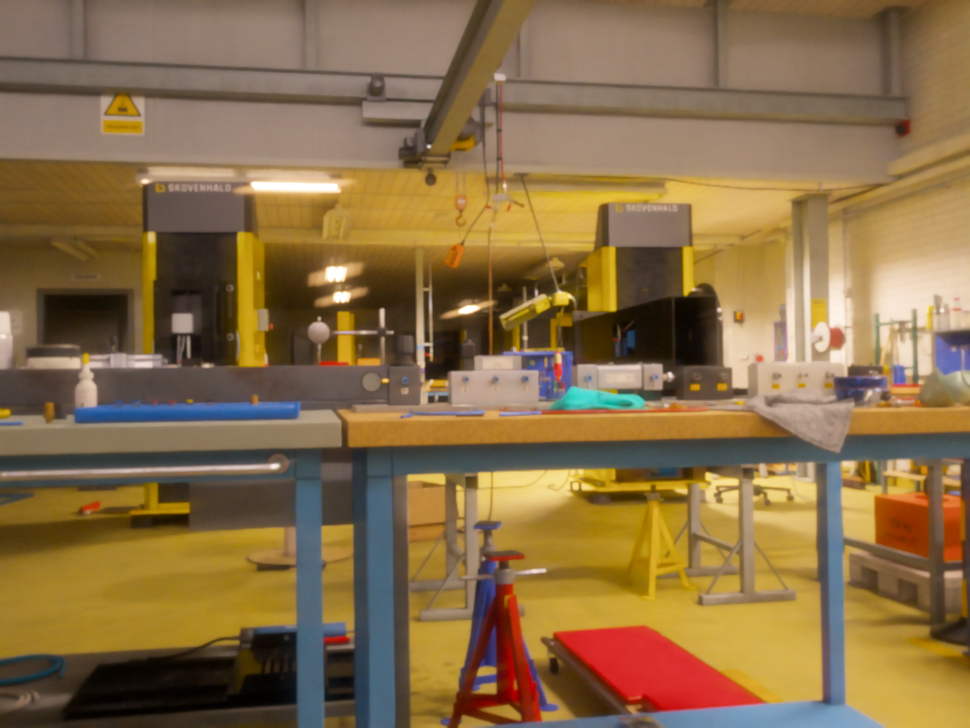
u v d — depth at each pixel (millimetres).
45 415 1485
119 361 4187
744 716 2127
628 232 7278
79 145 6918
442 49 7411
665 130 7728
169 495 6320
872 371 2029
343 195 8414
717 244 11329
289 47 7201
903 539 4021
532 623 3687
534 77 7539
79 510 7313
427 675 3046
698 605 3946
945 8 7495
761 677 2979
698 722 2094
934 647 3283
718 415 1544
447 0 7426
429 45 7394
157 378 2087
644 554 5128
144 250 6325
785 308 10724
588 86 7447
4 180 7629
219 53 7108
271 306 19946
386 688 1489
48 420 1487
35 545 5695
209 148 7082
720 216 9751
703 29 7804
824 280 8629
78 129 6919
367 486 1490
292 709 2169
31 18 6876
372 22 7317
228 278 6382
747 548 3974
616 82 7661
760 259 11931
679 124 7750
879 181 8045
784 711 2156
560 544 5481
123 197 8372
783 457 1616
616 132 7653
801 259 8905
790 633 3491
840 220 9012
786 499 7324
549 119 7555
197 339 6362
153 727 2114
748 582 3971
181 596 4248
